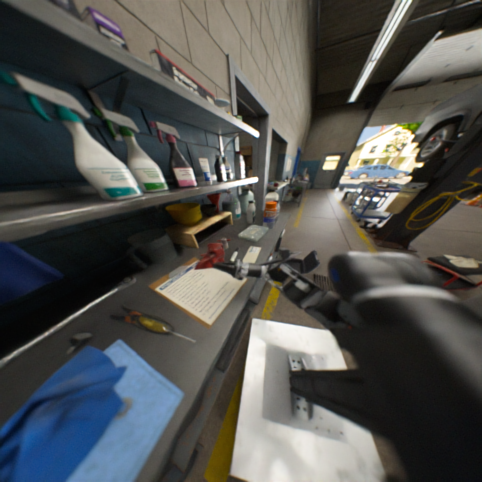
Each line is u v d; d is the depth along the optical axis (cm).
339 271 20.2
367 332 13.5
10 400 25.3
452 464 7.1
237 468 34.9
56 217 25.7
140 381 27.0
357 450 36.7
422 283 15.5
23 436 19.4
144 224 64.9
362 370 13.5
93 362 29.8
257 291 108.9
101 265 54.5
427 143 278.9
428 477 7.9
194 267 58.1
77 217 28.1
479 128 119.1
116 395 25.1
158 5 48.1
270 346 57.9
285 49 151.2
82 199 39.4
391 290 14.6
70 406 24.0
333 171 668.9
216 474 52.3
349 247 197.2
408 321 12.2
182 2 54.5
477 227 246.3
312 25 216.1
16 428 22.0
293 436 38.8
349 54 332.8
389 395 10.7
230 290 46.6
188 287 48.2
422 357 8.9
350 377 19.0
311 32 221.4
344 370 20.4
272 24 115.0
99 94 41.7
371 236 221.9
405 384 9.7
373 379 12.2
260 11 97.0
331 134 573.7
